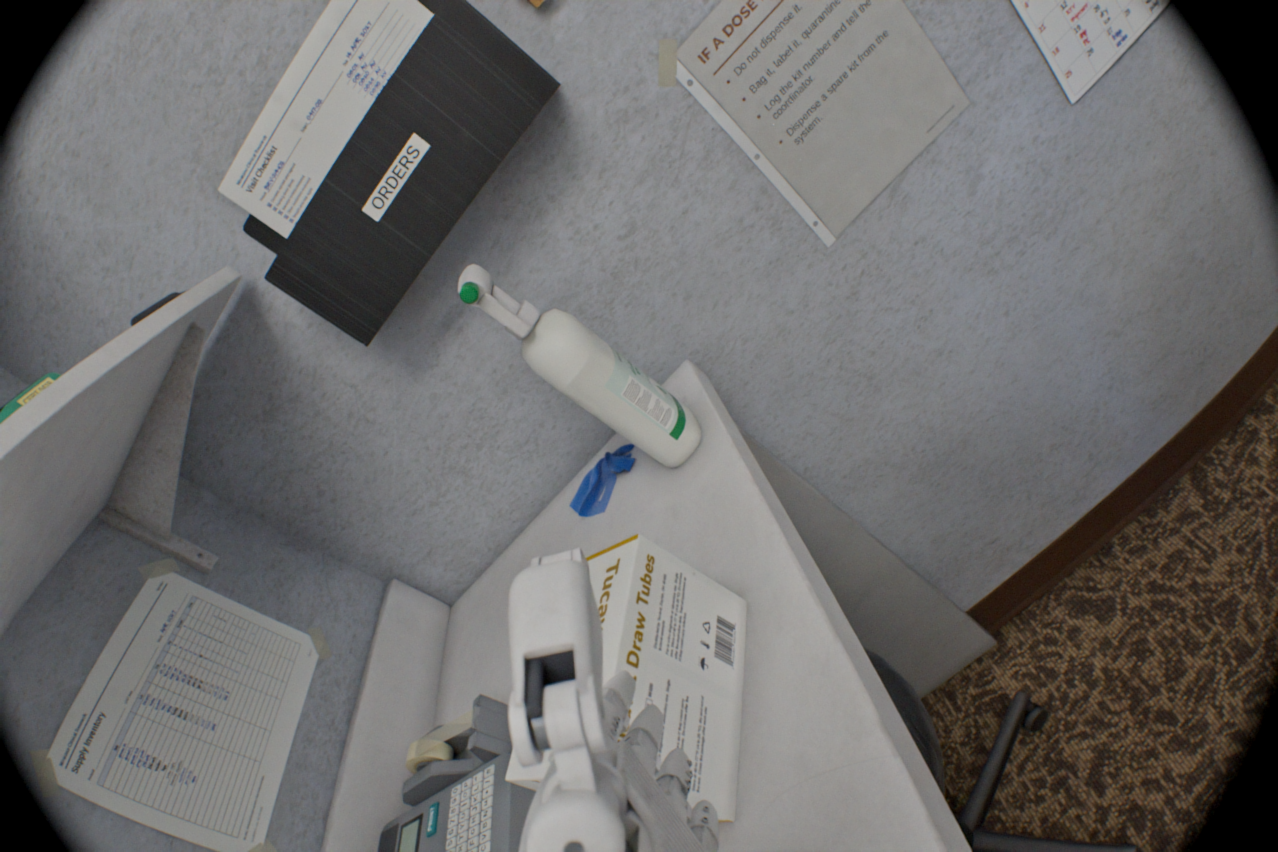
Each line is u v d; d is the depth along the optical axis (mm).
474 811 491
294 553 807
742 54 597
